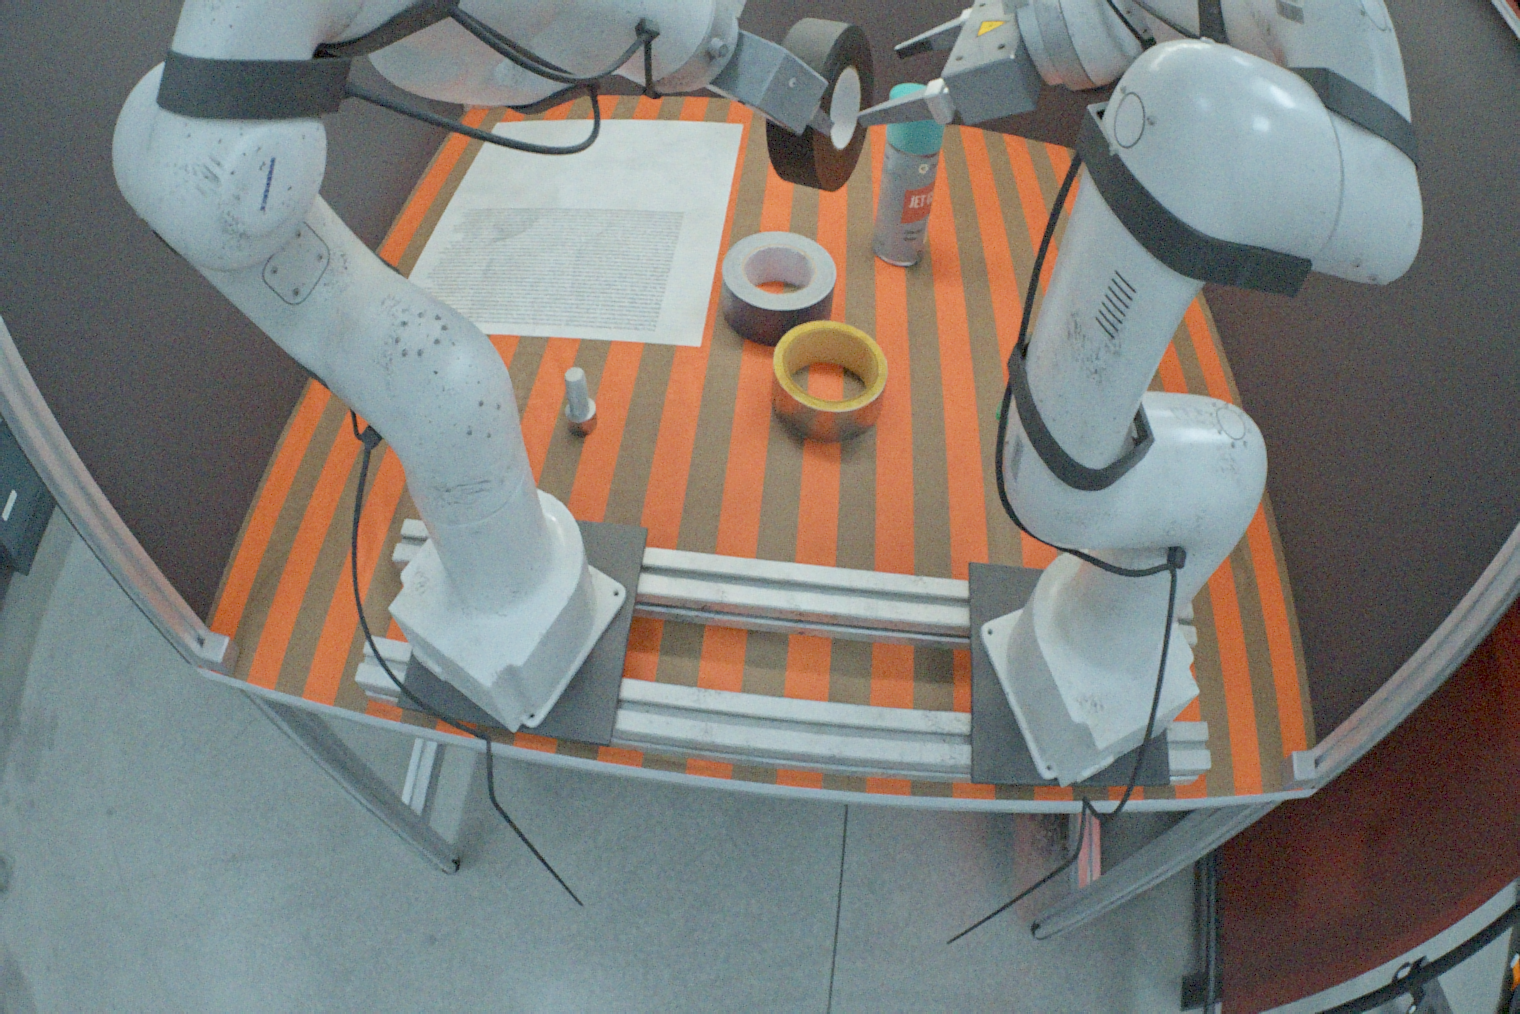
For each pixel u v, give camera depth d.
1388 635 0.507
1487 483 0.363
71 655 1.486
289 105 0.237
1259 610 0.690
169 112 0.212
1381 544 0.533
